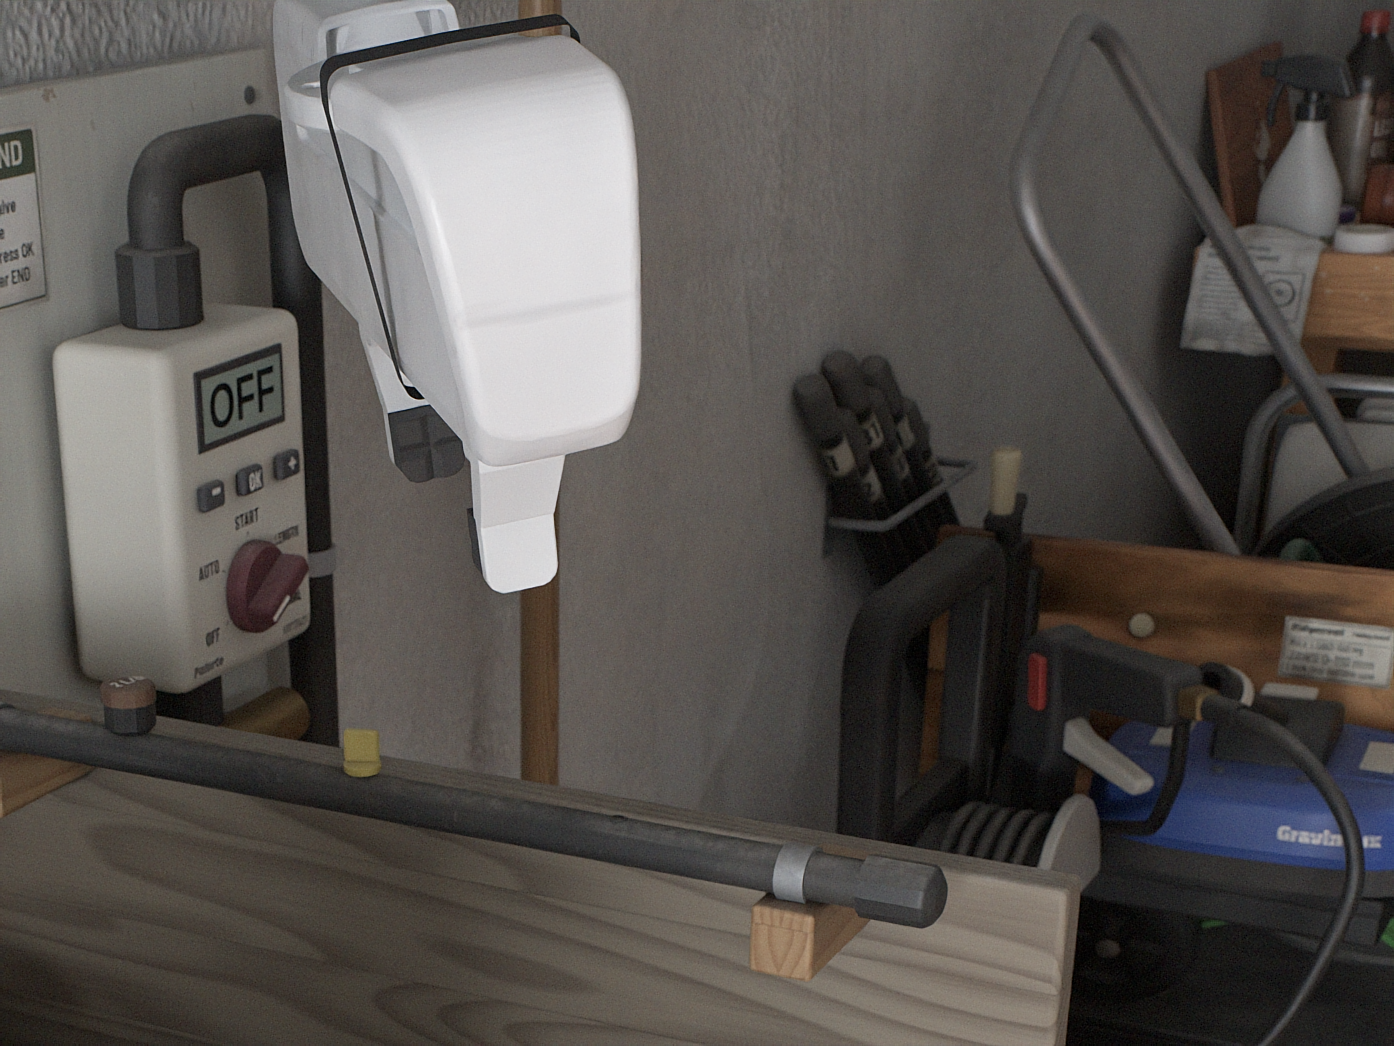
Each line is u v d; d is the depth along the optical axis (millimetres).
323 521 1296
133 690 933
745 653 2003
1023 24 2272
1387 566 2447
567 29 1550
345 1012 1014
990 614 1939
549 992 960
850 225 2013
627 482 1750
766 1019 917
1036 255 2028
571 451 557
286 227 1229
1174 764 1832
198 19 1229
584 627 1737
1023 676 1952
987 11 2183
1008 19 2238
